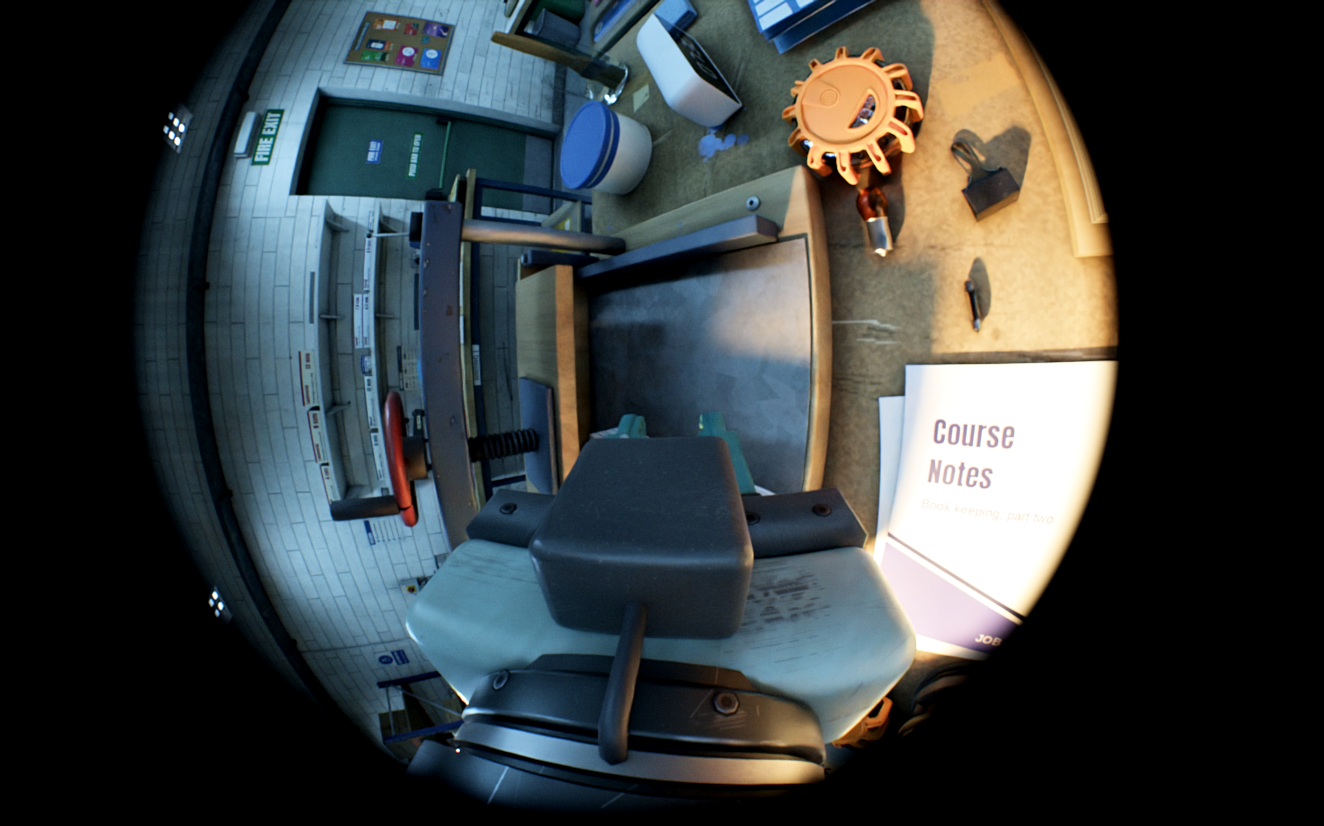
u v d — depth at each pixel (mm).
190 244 967
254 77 1067
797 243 203
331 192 1682
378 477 1563
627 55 408
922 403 155
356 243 1697
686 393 294
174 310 907
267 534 1182
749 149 263
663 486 50
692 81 229
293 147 1367
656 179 370
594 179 367
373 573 1591
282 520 1271
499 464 2242
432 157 2107
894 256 173
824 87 170
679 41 253
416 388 1926
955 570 115
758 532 60
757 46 237
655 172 371
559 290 279
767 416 225
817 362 196
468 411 1460
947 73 117
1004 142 99
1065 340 82
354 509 167
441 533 1937
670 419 311
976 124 112
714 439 64
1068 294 79
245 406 1222
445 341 248
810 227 196
